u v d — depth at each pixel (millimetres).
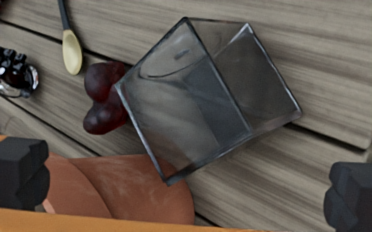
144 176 289
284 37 250
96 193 229
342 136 236
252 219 289
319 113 243
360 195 79
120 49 352
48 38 436
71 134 426
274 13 251
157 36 321
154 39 323
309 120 248
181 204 304
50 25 419
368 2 213
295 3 241
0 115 537
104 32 363
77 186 226
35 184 92
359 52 221
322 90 239
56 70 425
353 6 219
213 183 307
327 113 239
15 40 474
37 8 431
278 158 266
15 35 472
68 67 393
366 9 215
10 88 503
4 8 481
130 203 255
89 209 219
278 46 253
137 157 319
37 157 91
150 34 325
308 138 250
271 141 268
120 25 347
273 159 269
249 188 286
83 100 401
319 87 240
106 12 356
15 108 503
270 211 277
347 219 84
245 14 265
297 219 264
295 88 251
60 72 420
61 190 218
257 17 260
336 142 247
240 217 295
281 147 263
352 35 222
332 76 234
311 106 246
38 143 90
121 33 348
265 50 260
